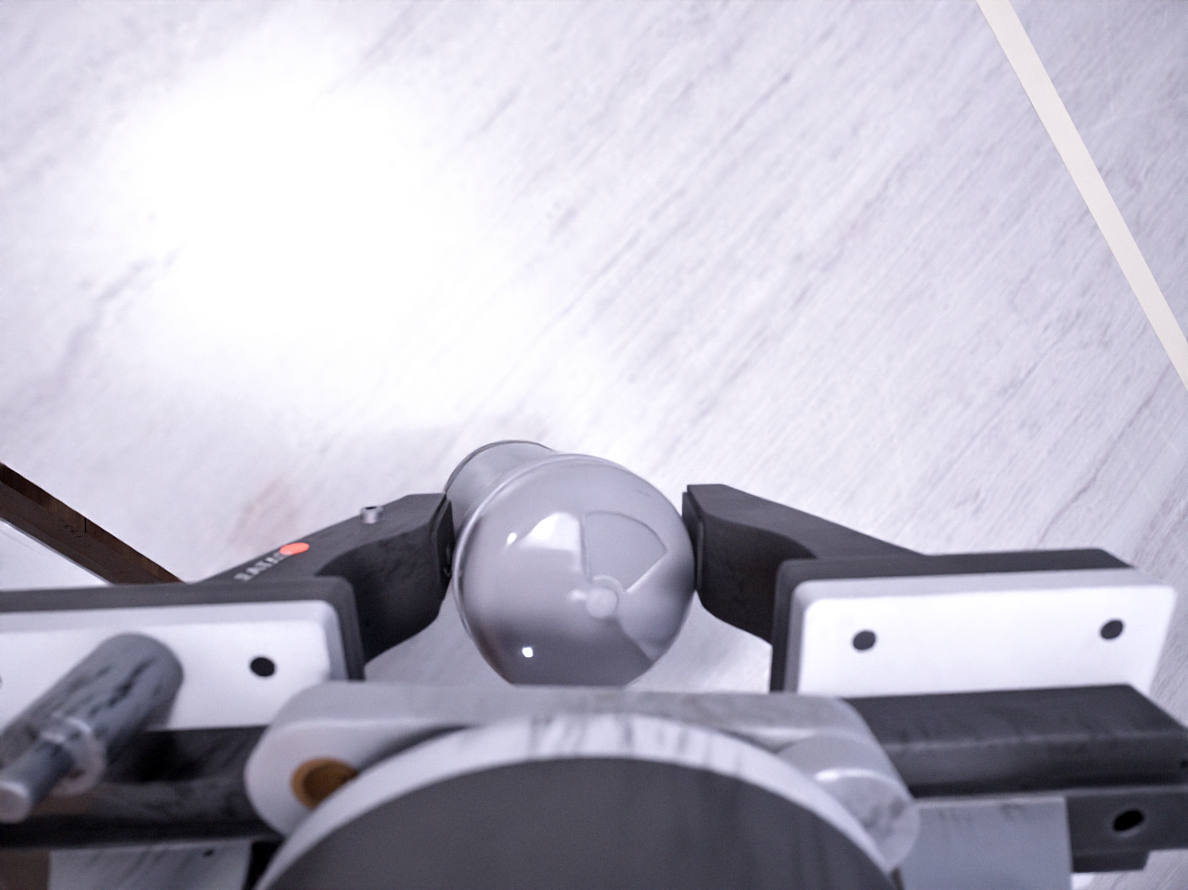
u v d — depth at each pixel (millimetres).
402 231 176
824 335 226
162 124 155
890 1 216
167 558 168
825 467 234
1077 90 248
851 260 225
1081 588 72
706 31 196
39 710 57
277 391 171
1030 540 276
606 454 205
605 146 191
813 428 230
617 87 190
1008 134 240
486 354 188
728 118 202
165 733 71
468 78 176
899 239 231
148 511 165
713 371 214
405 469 185
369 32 166
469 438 190
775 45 204
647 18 190
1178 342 289
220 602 73
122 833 66
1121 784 69
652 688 223
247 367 168
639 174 196
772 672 84
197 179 159
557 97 184
